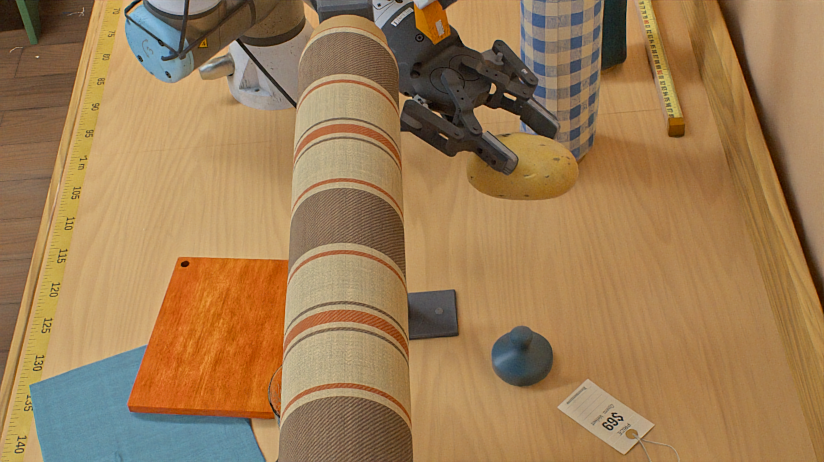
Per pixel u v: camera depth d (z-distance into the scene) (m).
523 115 1.140
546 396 1.218
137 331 1.318
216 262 1.363
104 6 1.731
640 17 1.597
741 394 1.201
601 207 1.388
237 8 1.407
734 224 1.354
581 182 1.418
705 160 1.426
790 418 1.178
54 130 2.986
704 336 1.253
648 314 1.278
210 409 1.218
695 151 1.438
